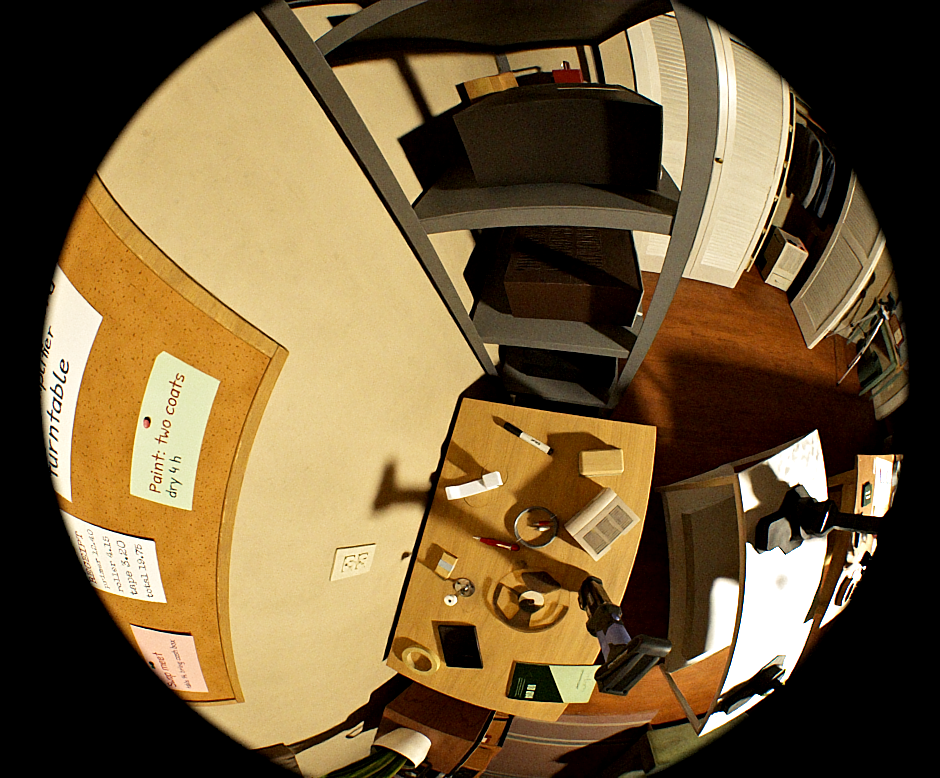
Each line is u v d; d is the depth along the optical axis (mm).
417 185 420
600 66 453
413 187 412
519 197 323
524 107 202
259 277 211
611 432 571
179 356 135
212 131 79
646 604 841
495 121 231
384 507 475
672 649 558
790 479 347
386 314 425
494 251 855
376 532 453
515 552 520
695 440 1119
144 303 89
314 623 275
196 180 98
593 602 333
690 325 1379
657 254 1461
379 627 450
